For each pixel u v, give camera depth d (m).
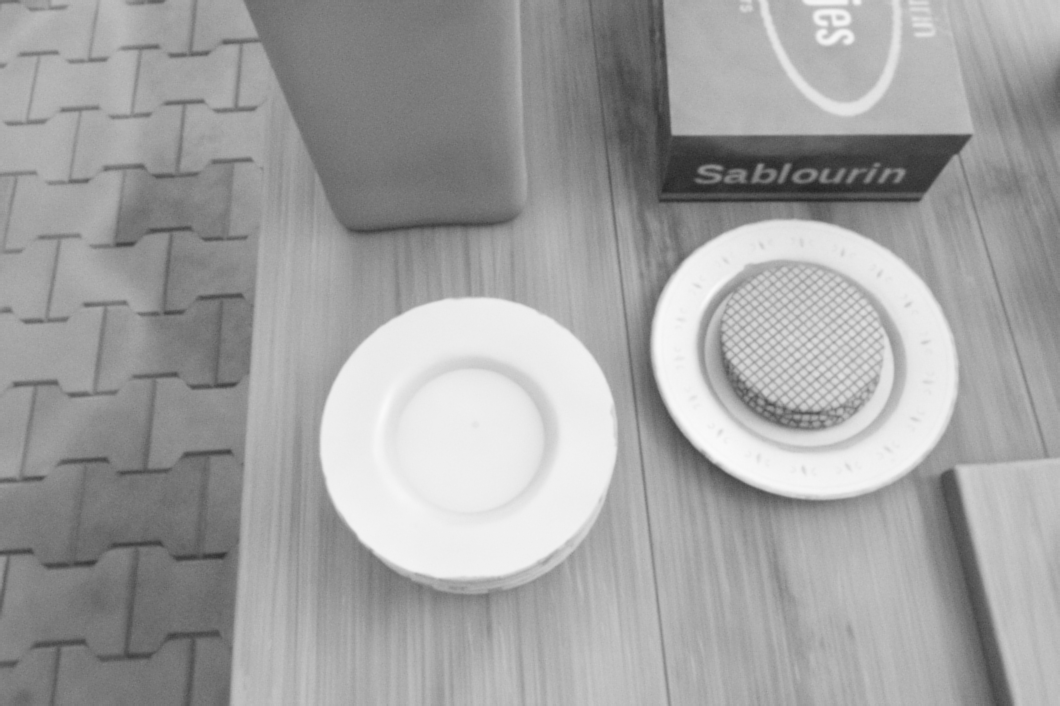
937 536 0.426
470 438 0.403
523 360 0.408
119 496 1.381
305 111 0.391
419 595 0.420
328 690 0.404
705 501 0.435
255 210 1.576
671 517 0.432
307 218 0.500
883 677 0.402
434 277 0.484
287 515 0.435
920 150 0.450
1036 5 0.550
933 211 0.495
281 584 0.423
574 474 0.385
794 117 0.442
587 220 0.497
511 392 0.411
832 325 0.442
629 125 0.521
